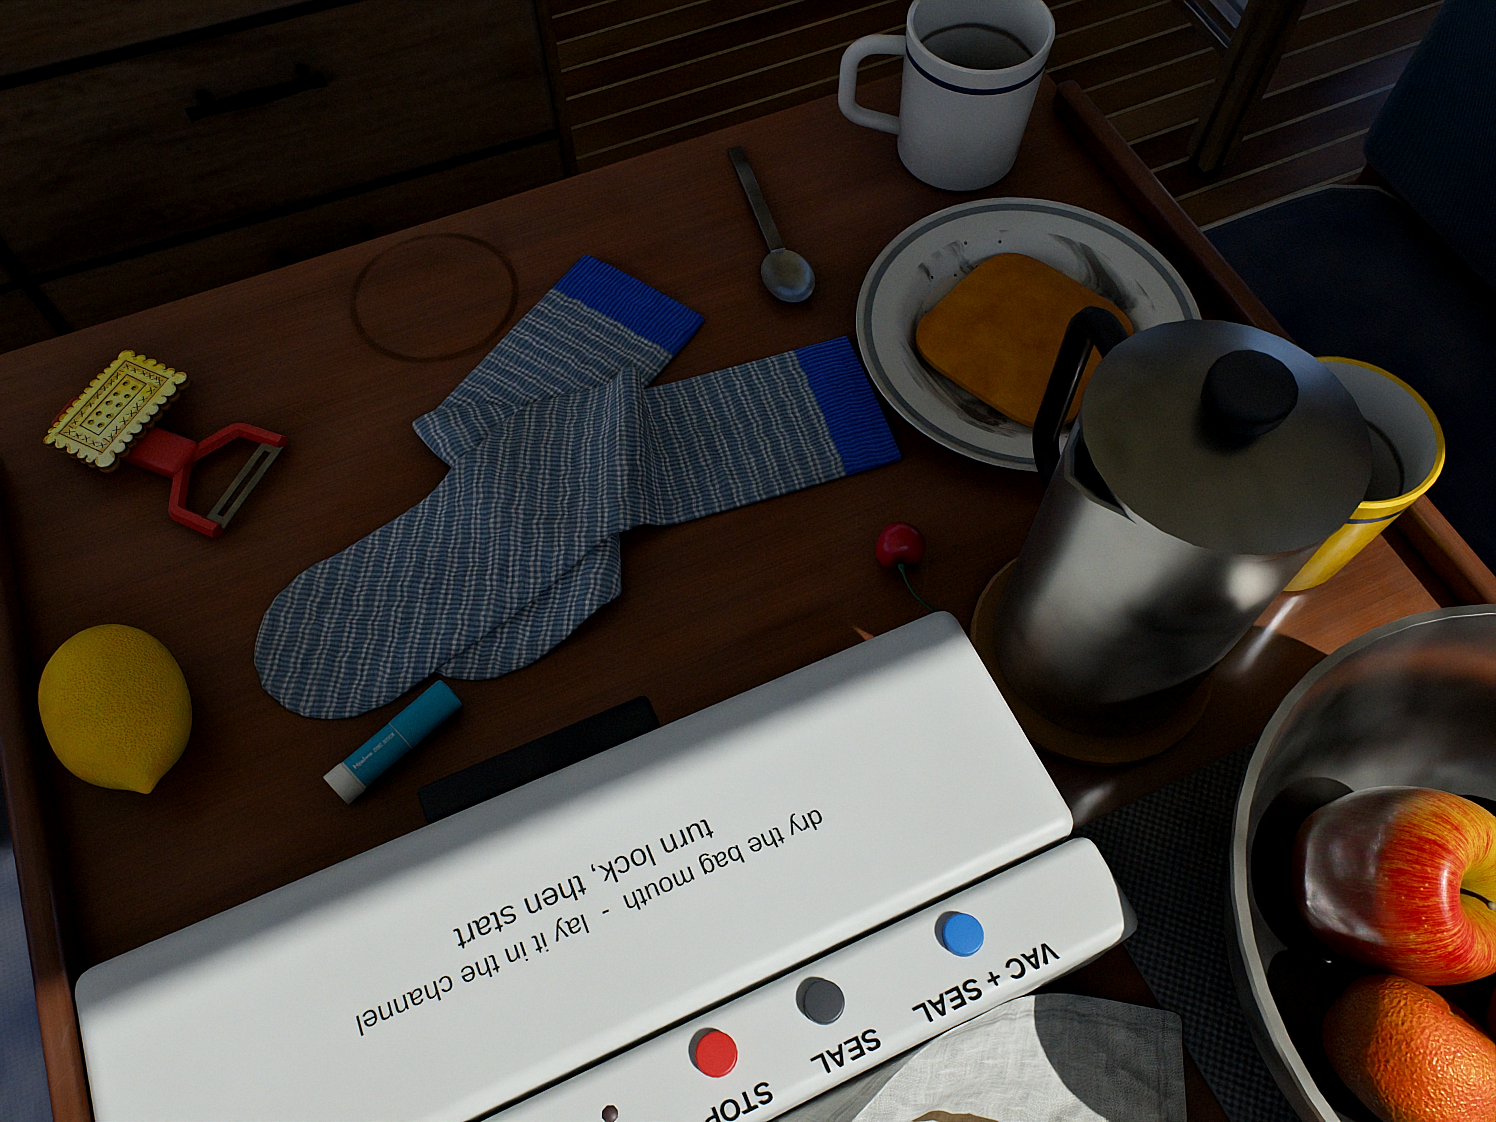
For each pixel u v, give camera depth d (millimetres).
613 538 590
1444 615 457
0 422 637
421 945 438
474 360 658
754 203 706
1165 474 391
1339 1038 447
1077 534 419
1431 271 1077
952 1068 460
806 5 1912
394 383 650
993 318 647
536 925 442
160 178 1204
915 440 633
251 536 604
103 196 1196
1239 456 391
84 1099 463
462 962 436
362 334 666
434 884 449
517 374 649
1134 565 413
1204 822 531
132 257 1269
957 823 460
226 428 624
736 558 598
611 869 451
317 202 1308
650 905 445
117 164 1174
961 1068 462
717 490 613
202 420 638
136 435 614
